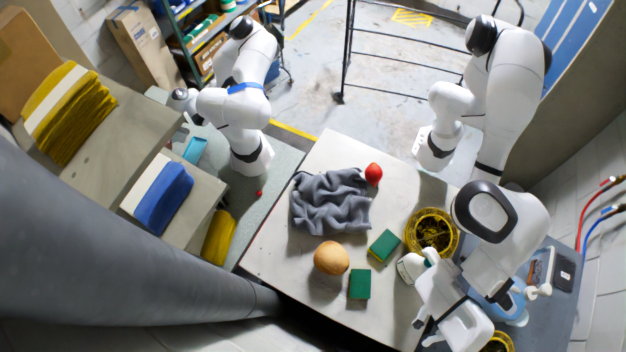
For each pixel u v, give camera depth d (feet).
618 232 2.417
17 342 0.302
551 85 3.691
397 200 3.364
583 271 2.899
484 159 1.624
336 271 2.744
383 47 9.537
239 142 2.954
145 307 0.630
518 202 1.225
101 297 0.460
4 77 1.410
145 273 0.625
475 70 2.093
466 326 1.182
